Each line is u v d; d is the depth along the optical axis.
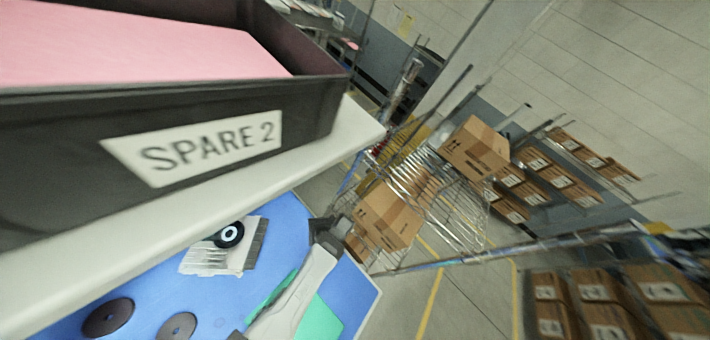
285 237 0.668
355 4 3.127
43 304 0.083
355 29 3.339
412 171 1.002
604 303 1.586
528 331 1.890
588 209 2.427
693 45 1.511
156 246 0.109
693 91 1.601
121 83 0.070
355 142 0.255
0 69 0.092
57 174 0.076
